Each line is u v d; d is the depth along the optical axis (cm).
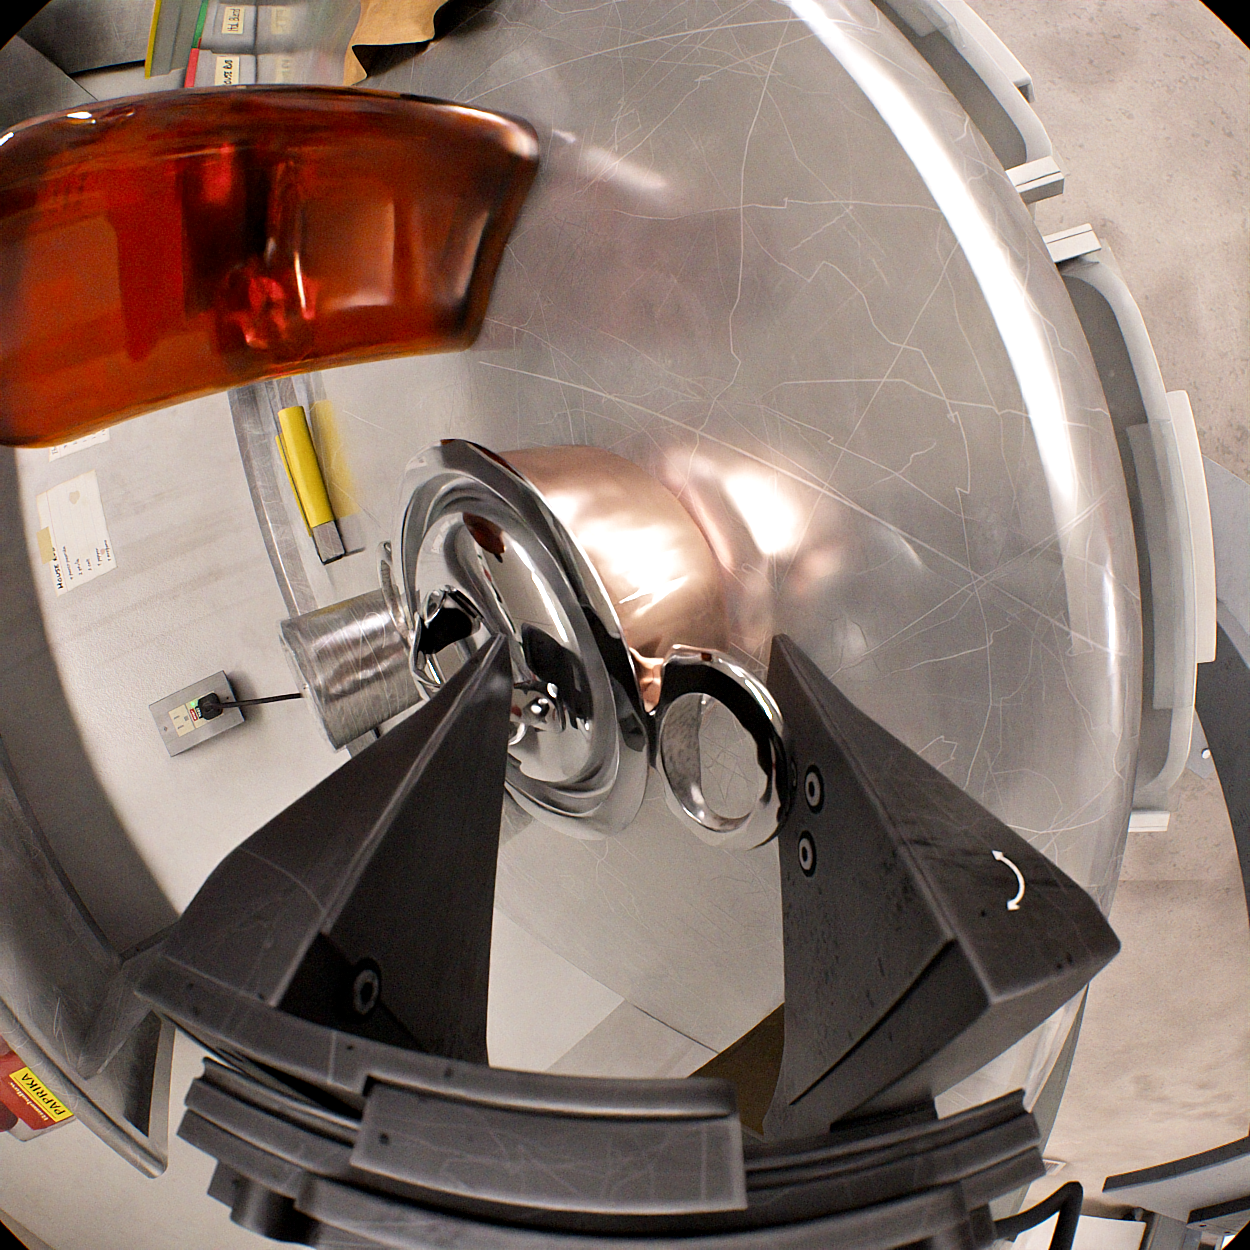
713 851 18.0
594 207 10.6
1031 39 22.8
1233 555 40.2
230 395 51.6
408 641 18.1
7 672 30.8
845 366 8.6
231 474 54.4
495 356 15.8
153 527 46.7
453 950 6.7
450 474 10.9
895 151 5.6
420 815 6.1
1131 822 18.7
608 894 26.8
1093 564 6.6
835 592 10.9
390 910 5.0
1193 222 24.2
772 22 5.1
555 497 9.7
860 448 9.2
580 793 13.9
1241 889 43.1
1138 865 64.5
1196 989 49.8
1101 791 7.5
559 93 9.1
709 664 7.8
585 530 9.6
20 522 32.4
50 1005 18.2
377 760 6.2
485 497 11.3
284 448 37.4
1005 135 13.6
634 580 9.9
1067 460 6.4
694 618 11.0
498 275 14.1
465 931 7.3
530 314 13.9
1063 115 29.5
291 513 53.9
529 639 10.3
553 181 10.9
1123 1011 67.4
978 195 5.3
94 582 40.8
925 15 9.7
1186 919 54.4
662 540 10.8
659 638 10.1
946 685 9.6
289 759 57.6
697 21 5.9
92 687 39.9
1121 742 7.2
